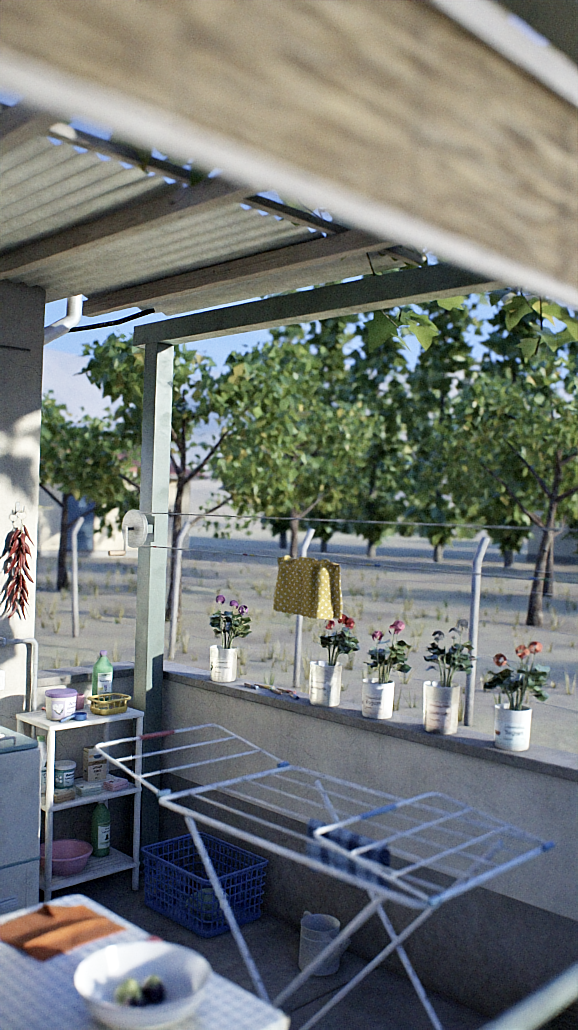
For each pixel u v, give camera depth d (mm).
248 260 3357
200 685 4155
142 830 4240
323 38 844
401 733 3333
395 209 927
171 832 4320
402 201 934
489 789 3084
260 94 790
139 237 3225
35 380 4006
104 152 2395
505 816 3037
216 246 3291
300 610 3385
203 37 740
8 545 3937
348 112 871
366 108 894
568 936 2860
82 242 3025
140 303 3878
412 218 952
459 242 990
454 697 3270
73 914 2128
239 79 770
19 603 3932
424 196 960
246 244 3272
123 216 2857
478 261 1017
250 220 3015
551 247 1155
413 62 943
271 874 3830
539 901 2937
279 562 3462
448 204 992
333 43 853
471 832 3131
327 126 852
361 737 3494
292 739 3758
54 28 644
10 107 2120
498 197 1067
